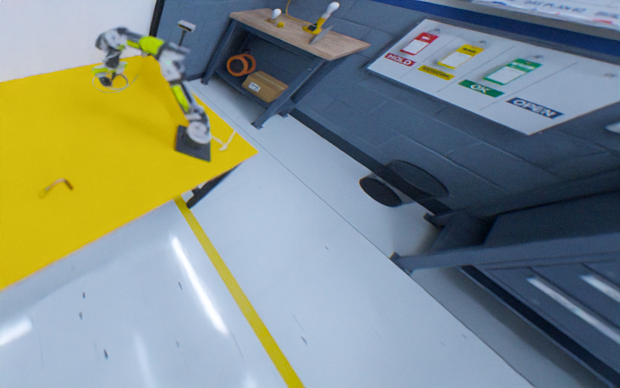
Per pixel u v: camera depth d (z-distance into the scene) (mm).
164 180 708
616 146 901
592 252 716
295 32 1576
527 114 1044
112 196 656
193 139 765
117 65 861
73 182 684
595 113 912
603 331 715
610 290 692
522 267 839
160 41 692
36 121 881
